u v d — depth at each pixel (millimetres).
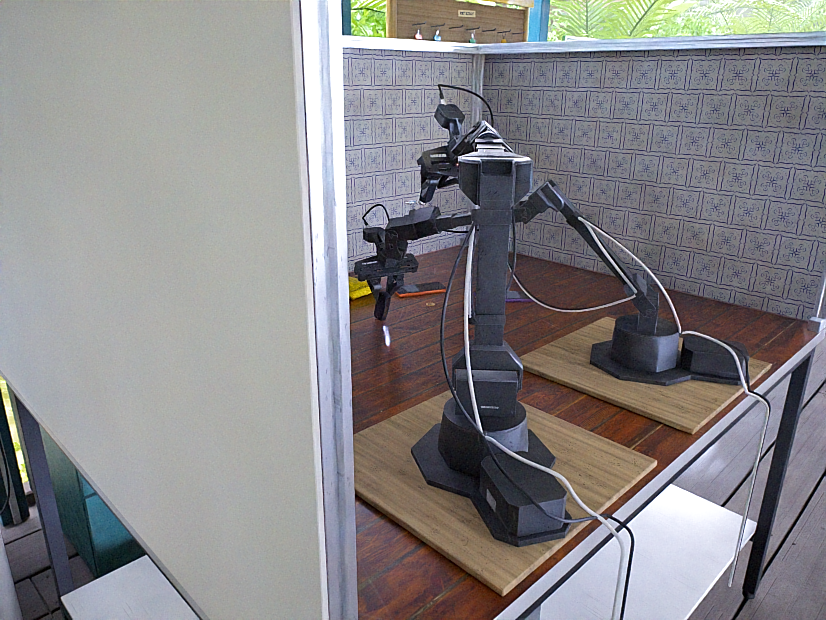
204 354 542
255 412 498
